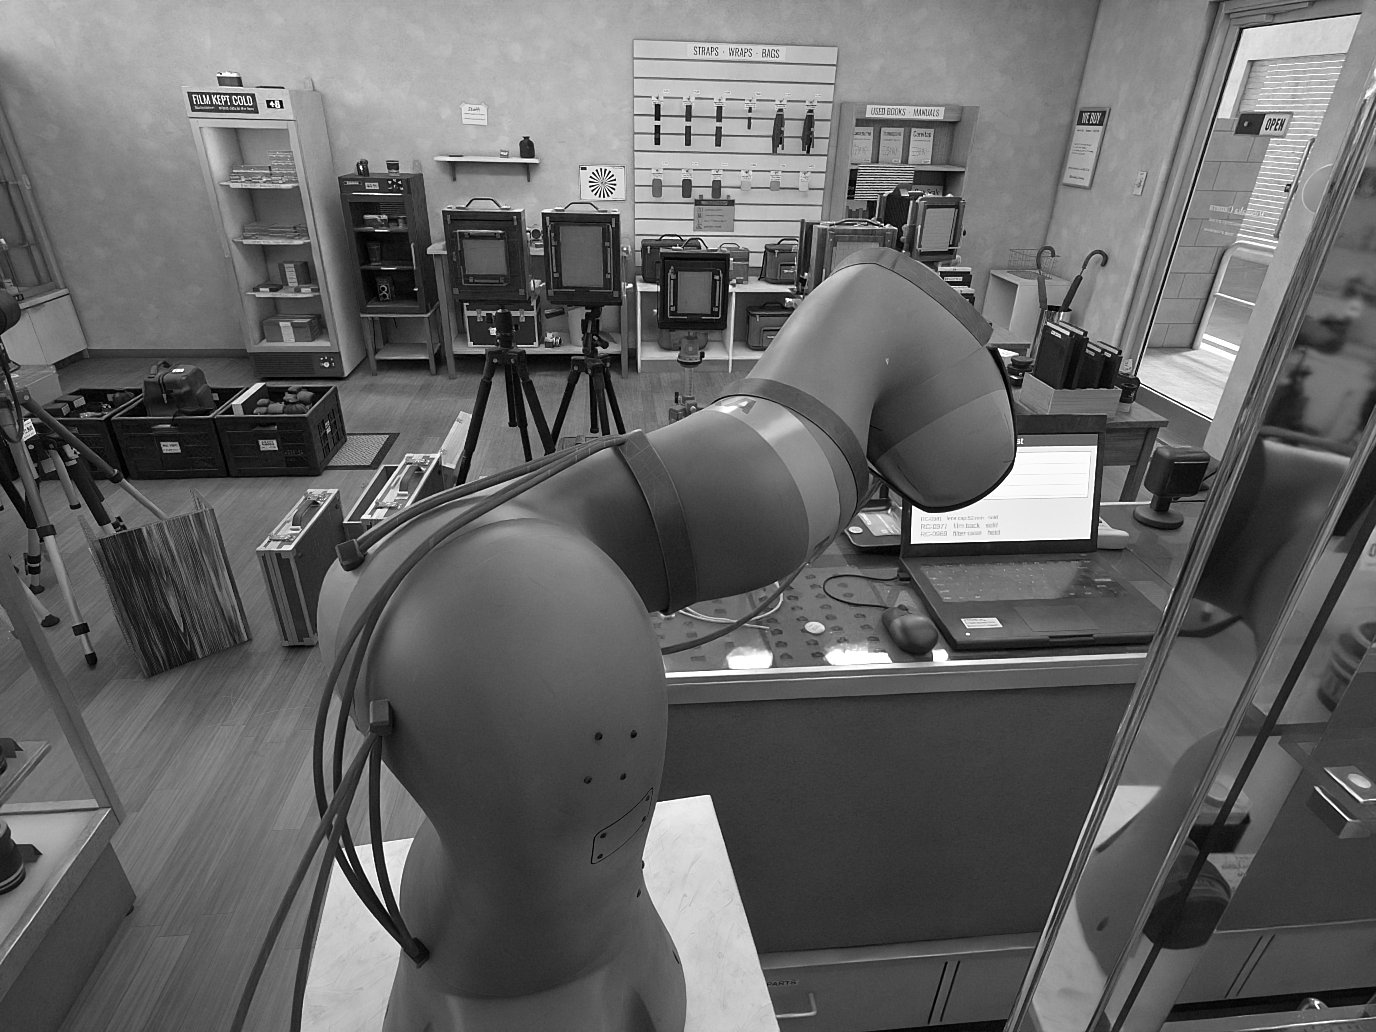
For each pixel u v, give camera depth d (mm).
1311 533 256
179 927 1622
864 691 1001
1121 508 1417
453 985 486
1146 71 4328
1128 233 4509
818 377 547
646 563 516
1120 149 4562
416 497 2296
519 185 4890
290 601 2383
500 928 440
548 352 4914
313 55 4465
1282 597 268
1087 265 4902
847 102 4845
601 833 407
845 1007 1350
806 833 1158
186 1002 1487
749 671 974
